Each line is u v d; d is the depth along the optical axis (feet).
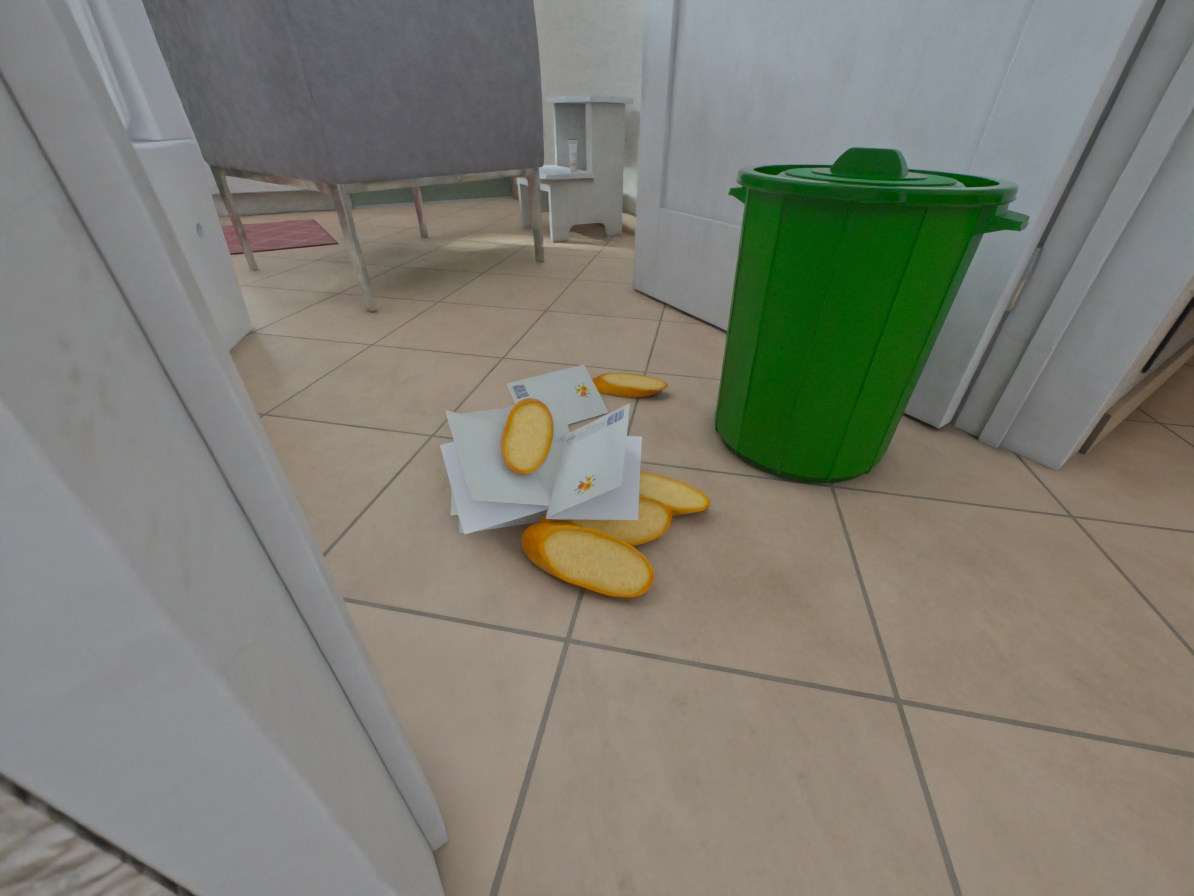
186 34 3.634
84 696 0.260
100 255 0.363
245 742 0.336
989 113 2.105
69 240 0.315
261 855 0.400
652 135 3.861
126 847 0.321
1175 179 1.795
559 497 1.798
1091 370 2.150
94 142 0.334
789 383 1.991
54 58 0.308
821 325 1.811
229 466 0.479
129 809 0.308
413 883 0.708
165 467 0.337
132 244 0.367
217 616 0.332
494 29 4.016
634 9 5.768
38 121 0.316
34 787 0.268
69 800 0.283
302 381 2.994
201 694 0.299
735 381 2.230
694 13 3.246
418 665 1.469
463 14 3.768
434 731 1.312
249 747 0.340
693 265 3.892
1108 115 1.883
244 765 0.345
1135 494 2.230
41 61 0.306
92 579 0.236
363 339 3.566
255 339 3.526
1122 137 1.870
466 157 4.202
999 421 2.472
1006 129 2.039
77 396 0.252
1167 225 1.844
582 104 6.792
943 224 1.572
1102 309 2.061
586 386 2.771
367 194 8.420
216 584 0.353
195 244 2.970
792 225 1.721
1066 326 2.150
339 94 3.255
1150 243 1.893
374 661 1.476
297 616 0.586
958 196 1.480
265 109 3.486
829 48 2.585
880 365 1.860
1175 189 1.802
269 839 0.396
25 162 0.292
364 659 0.722
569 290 4.679
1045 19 1.851
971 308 2.335
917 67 2.278
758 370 2.070
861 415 1.993
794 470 2.191
